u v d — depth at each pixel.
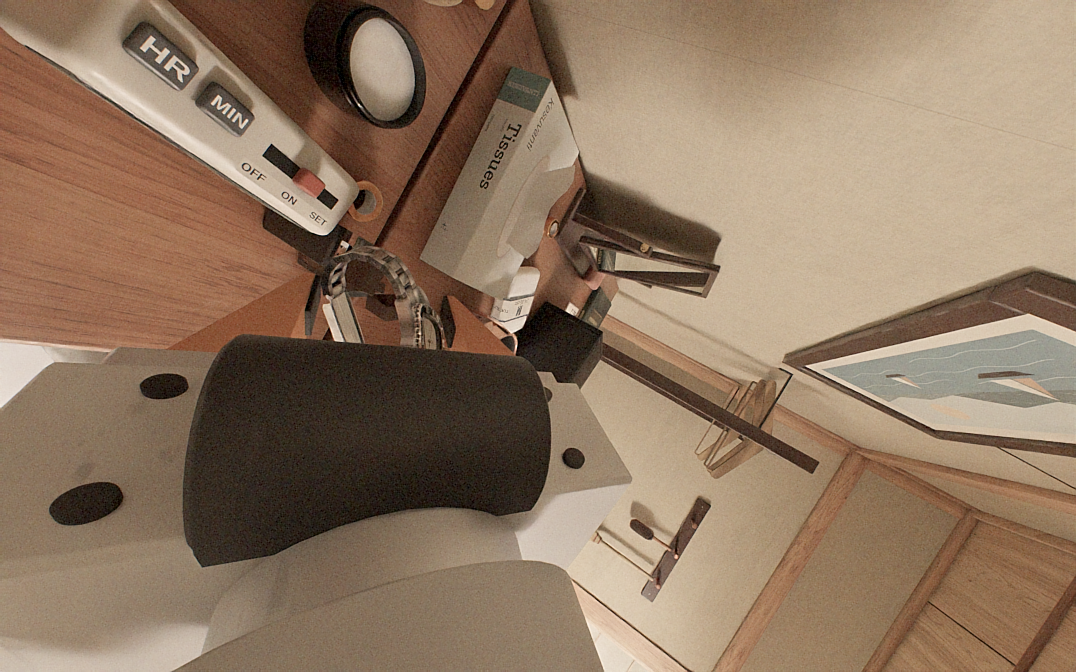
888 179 0.329
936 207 0.329
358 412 0.059
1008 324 0.400
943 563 1.517
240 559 0.056
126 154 0.183
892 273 0.443
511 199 0.388
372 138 0.282
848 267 0.478
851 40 0.247
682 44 0.315
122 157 0.182
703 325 1.130
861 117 0.291
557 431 0.099
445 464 0.065
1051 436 0.579
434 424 0.065
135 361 0.078
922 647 1.436
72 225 0.180
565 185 0.406
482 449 0.069
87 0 0.121
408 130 0.303
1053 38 0.198
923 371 0.607
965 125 0.258
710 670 1.722
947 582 1.484
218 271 0.240
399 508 0.063
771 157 0.377
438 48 0.290
